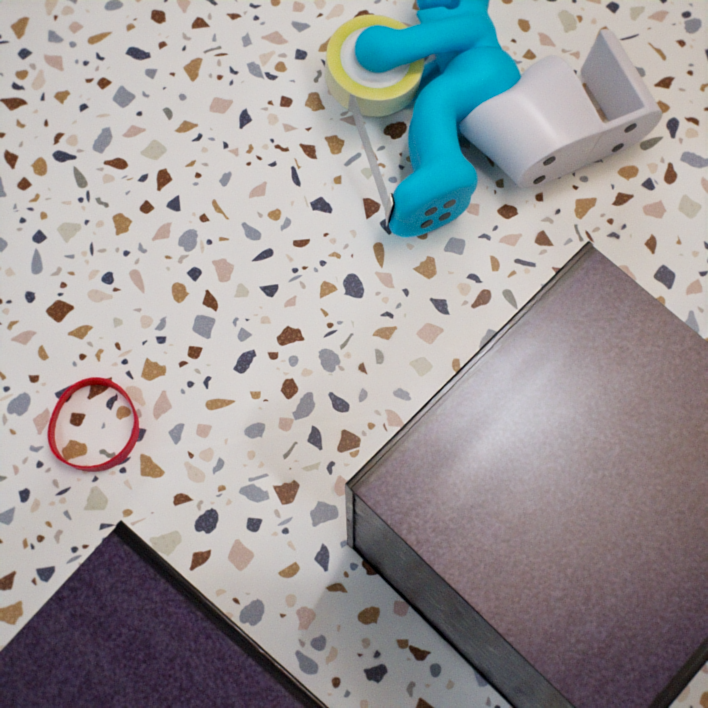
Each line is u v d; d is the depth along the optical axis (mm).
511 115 619
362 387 617
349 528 532
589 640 423
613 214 655
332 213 654
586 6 707
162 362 621
